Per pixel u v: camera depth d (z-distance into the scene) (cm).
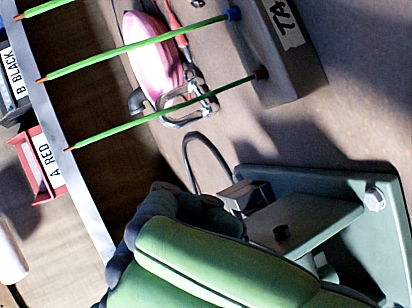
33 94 49.9
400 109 17.3
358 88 19.5
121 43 63.5
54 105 65.8
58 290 65.9
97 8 67.9
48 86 65.4
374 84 18.3
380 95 18.2
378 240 21.1
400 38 15.3
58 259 66.1
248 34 22.2
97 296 68.3
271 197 31.9
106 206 69.0
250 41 22.3
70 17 66.3
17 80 50.0
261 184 31.9
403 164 18.5
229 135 38.6
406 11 14.3
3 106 61.1
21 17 18.7
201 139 45.1
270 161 32.9
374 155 20.5
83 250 67.6
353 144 21.9
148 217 13.5
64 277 66.4
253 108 31.6
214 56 33.9
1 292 60.5
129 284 12.8
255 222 25.6
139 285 12.6
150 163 71.6
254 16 20.7
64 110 66.4
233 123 36.5
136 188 70.8
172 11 37.9
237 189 33.5
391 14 15.2
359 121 20.6
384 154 19.7
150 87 49.0
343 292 10.7
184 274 11.7
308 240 20.0
